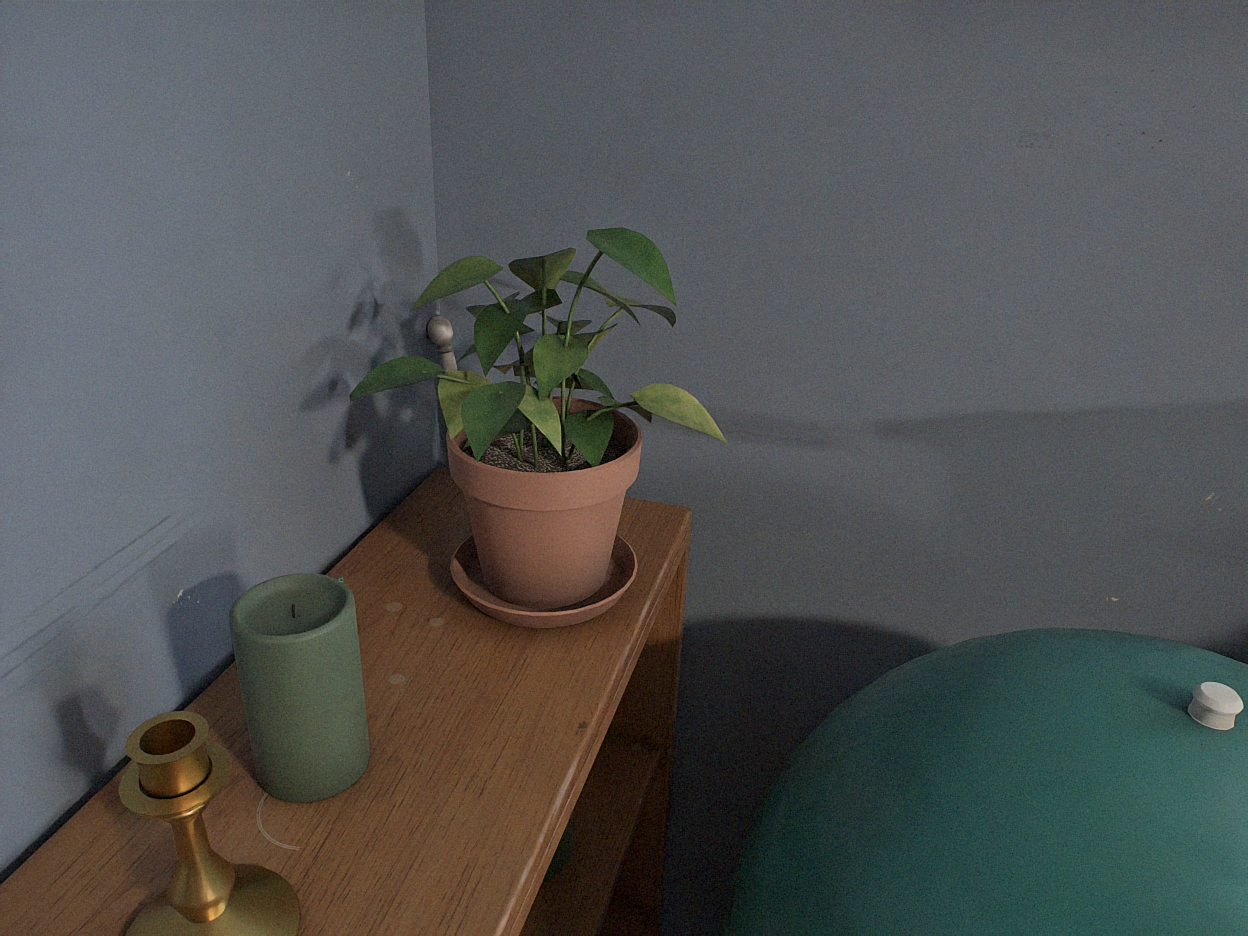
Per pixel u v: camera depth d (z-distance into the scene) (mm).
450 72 891
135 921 507
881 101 803
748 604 1050
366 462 897
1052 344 848
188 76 599
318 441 810
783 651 1064
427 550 866
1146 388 842
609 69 852
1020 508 920
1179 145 758
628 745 1082
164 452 630
